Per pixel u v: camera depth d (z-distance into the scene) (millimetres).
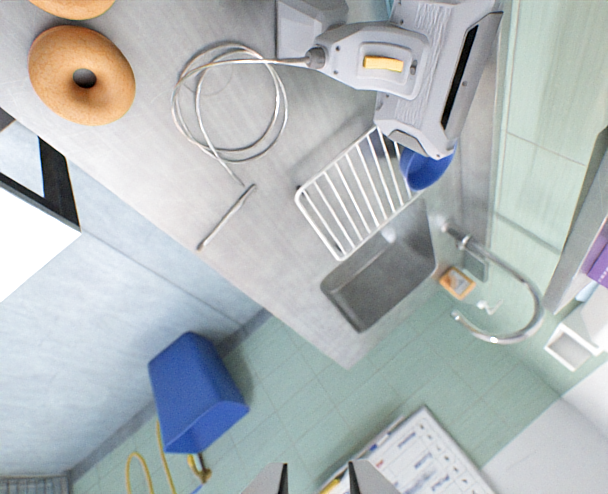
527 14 519
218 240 611
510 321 1416
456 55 306
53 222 471
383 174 748
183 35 401
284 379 2055
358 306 1267
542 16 504
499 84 627
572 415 1491
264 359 2170
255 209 614
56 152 638
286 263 751
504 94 656
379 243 1292
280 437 1897
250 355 2221
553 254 871
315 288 870
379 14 518
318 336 1039
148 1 366
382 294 1257
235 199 578
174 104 440
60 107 347
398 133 387
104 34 363
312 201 680
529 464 1463
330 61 352
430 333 1878
